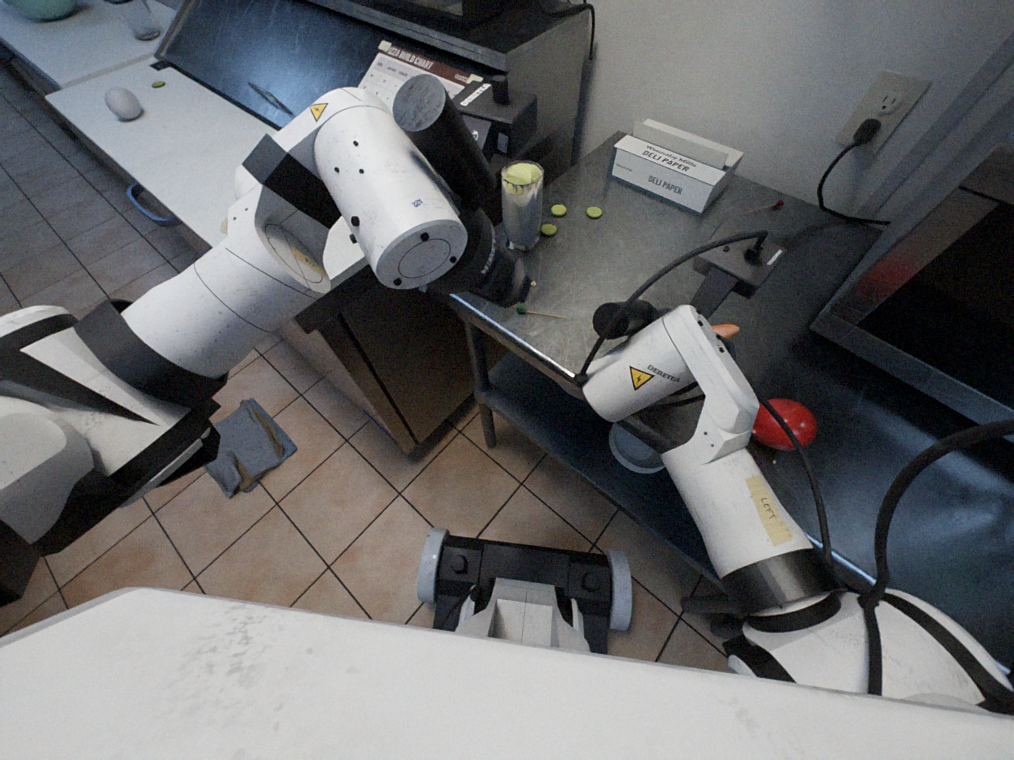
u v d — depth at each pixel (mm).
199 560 1289
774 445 502
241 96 1010
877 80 640
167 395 272
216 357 275
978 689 219
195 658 59
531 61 755
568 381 612
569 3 810
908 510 490
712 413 308
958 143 632
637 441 963
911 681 224
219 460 1421
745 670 254
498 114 320
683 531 886
